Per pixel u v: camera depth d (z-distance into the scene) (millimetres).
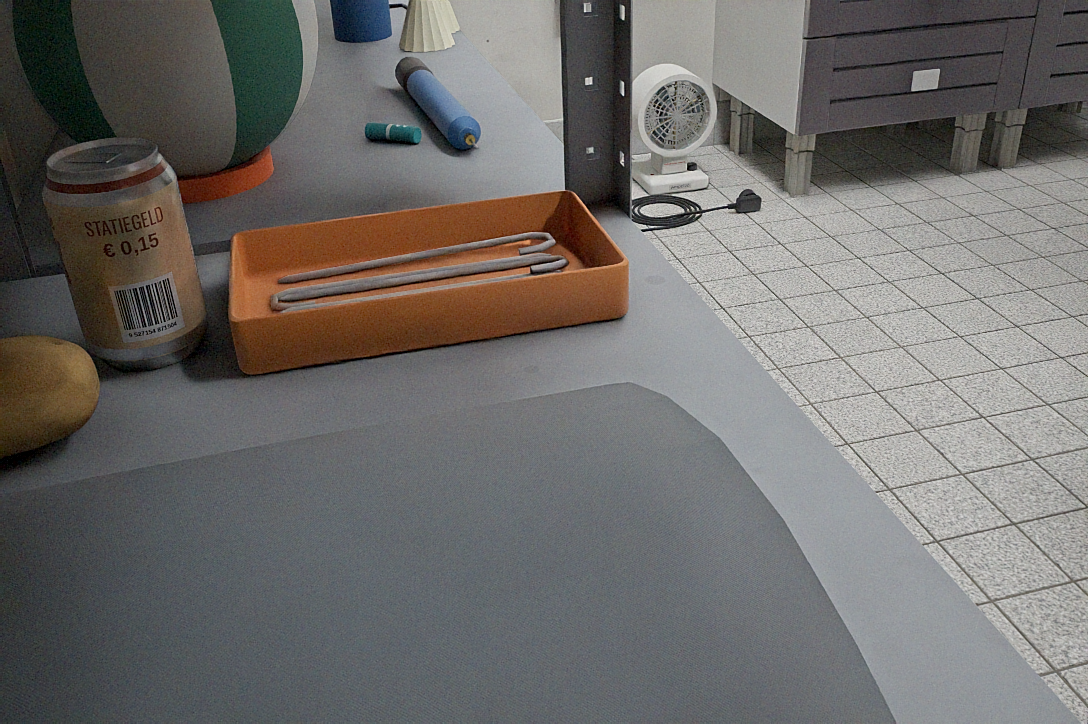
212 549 276
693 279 1815
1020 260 1838
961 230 1959
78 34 668
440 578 261
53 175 506
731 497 286
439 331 562
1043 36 2039
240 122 731
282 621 250
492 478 299
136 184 509
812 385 1496
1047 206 2048
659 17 2260
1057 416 1404
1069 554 1163
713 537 271
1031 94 2098
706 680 239
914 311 1682
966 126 2166
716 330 574
